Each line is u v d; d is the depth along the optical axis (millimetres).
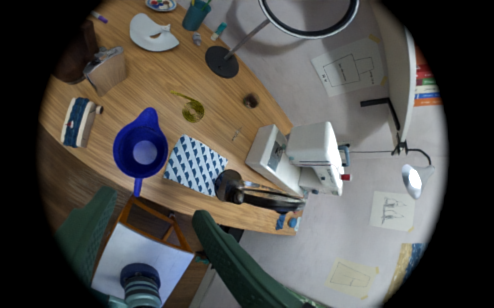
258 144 453
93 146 176
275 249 798
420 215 231
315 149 284
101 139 189
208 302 776
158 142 265
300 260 634
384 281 207
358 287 294
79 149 151
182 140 322
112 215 604
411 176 189
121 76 193
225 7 287
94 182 543
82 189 470
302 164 353
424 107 183
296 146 332
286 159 498
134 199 598
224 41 429
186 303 812
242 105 466
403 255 209
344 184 712
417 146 321
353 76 333
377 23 128
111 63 136
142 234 353
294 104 610
